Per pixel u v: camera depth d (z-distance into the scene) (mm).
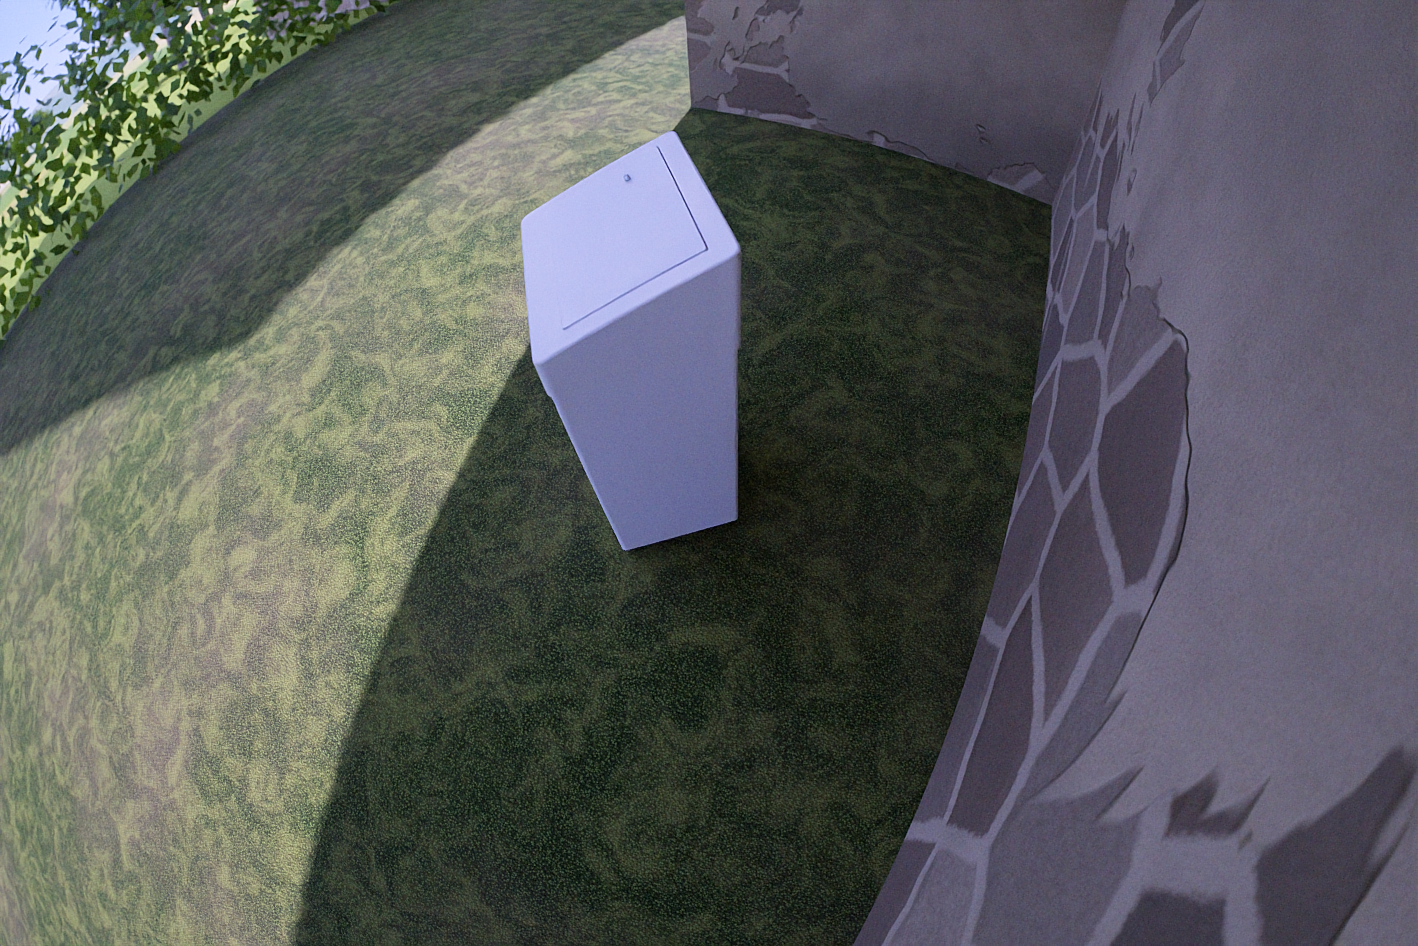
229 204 2102
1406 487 158
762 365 1307
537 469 1180
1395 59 117
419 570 1065
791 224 1586
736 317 608
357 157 2098
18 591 963
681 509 971
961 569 1044
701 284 551
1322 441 252
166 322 1613
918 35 1418
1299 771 176
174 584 1030
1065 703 533
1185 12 558
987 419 1220
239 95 3732
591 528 1109
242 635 975
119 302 1803
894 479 1148
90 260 2272
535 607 1028
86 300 1930
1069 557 704
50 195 2146
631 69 2329
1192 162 556
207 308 1611
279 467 1205
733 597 1033
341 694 926
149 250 2044
